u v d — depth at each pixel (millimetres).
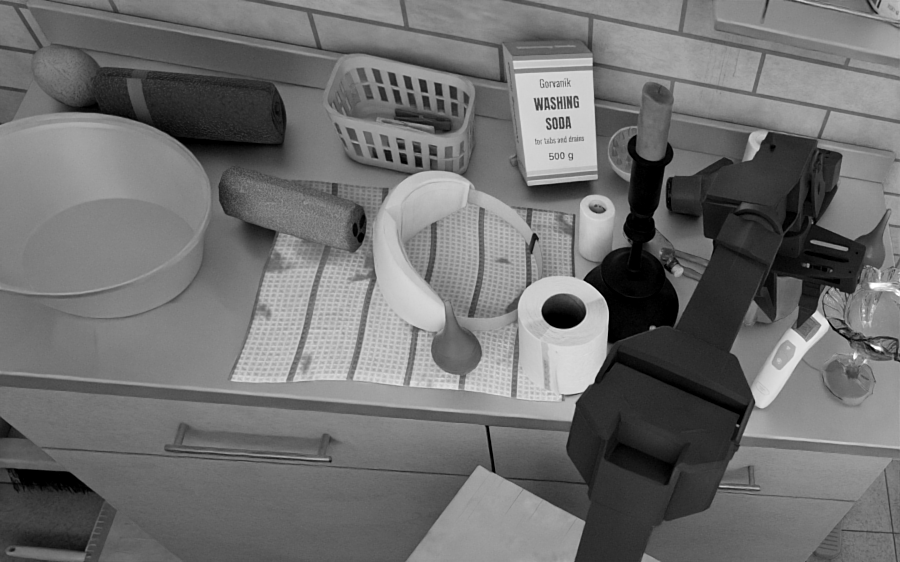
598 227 942
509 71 923
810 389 994
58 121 809
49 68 859
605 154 1082
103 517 1496
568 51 917
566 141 981
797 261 727
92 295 738
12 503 1502
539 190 1026
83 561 1447
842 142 1138
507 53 906
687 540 1311
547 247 987
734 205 581
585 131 983
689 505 463
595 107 1051
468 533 812
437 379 872
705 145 1115
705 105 1072
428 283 924
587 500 1147
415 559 787
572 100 950
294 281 882
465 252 955
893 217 1279
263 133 921
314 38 964
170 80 882
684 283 1018
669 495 438
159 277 782
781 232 580
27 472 1484
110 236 850
